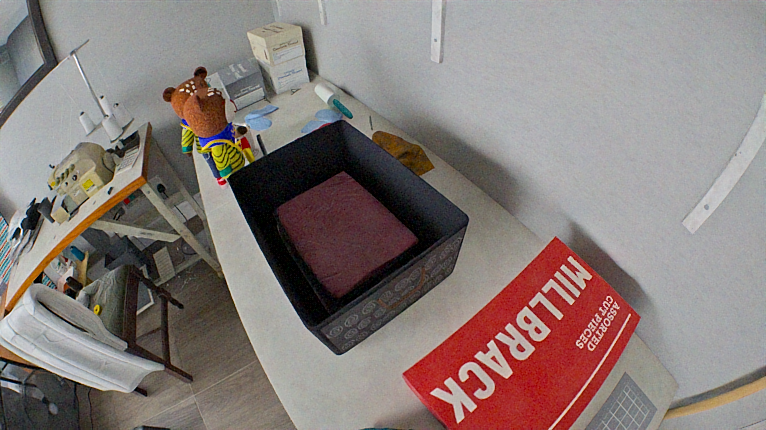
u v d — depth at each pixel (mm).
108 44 691
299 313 325
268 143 816
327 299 473
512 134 496
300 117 896
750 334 160
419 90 653
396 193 554
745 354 165
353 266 451
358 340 439
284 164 556
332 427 371
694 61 158
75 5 403
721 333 223
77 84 676
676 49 172
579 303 355
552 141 427
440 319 478
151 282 1034
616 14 214
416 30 536
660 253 322
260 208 587
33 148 609
